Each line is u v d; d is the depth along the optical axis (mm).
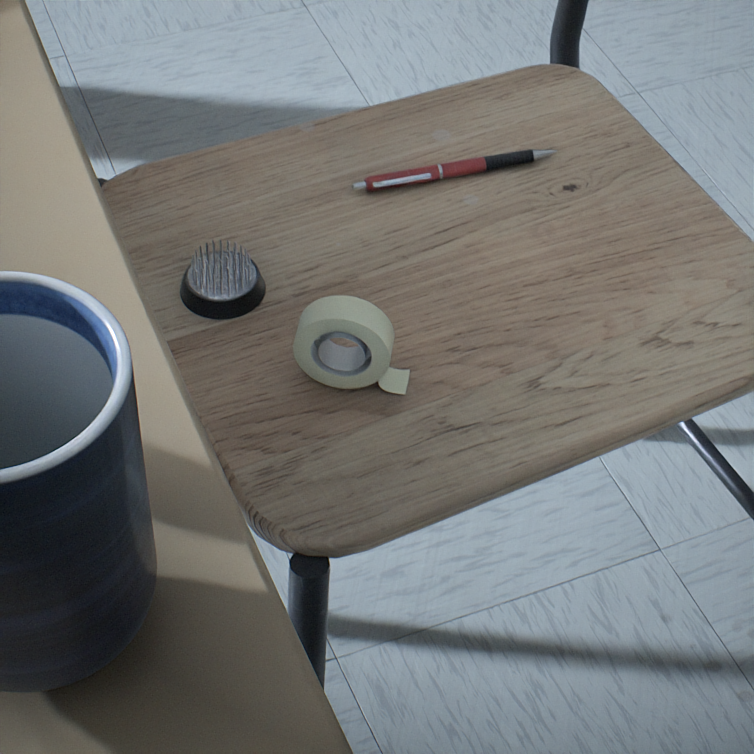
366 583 1424
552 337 1024
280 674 471
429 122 1181
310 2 2106
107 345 432
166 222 1079
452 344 1013
